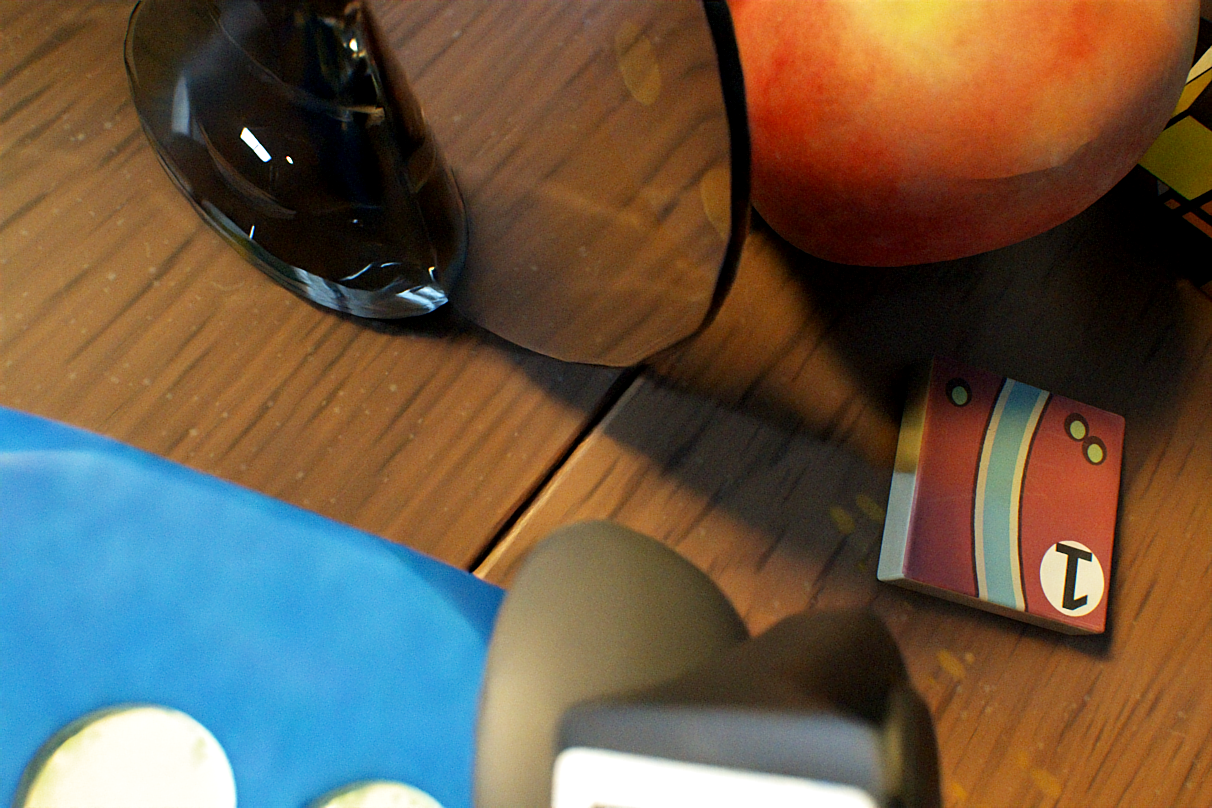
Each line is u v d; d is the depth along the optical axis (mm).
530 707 71
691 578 85
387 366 193
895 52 152
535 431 198
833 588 207
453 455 193
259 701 93
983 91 153
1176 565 230
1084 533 212
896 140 157
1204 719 224
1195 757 221
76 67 188
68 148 185
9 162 182
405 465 190
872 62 153
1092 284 239
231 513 95
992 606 207
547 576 78
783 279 218
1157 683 223
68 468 92
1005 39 151
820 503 210
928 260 182
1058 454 214
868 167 161
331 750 94
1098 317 237
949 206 166
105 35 191
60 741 89
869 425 216
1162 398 238
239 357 186
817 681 61
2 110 184
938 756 82
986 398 212
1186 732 222
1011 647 215
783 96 162
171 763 91
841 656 68
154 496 94
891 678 80
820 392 215
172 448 180
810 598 206
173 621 92
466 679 98
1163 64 159
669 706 53
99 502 93
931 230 171
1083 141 159
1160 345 240
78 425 177
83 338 180
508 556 192
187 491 95
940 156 158
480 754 71
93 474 93
